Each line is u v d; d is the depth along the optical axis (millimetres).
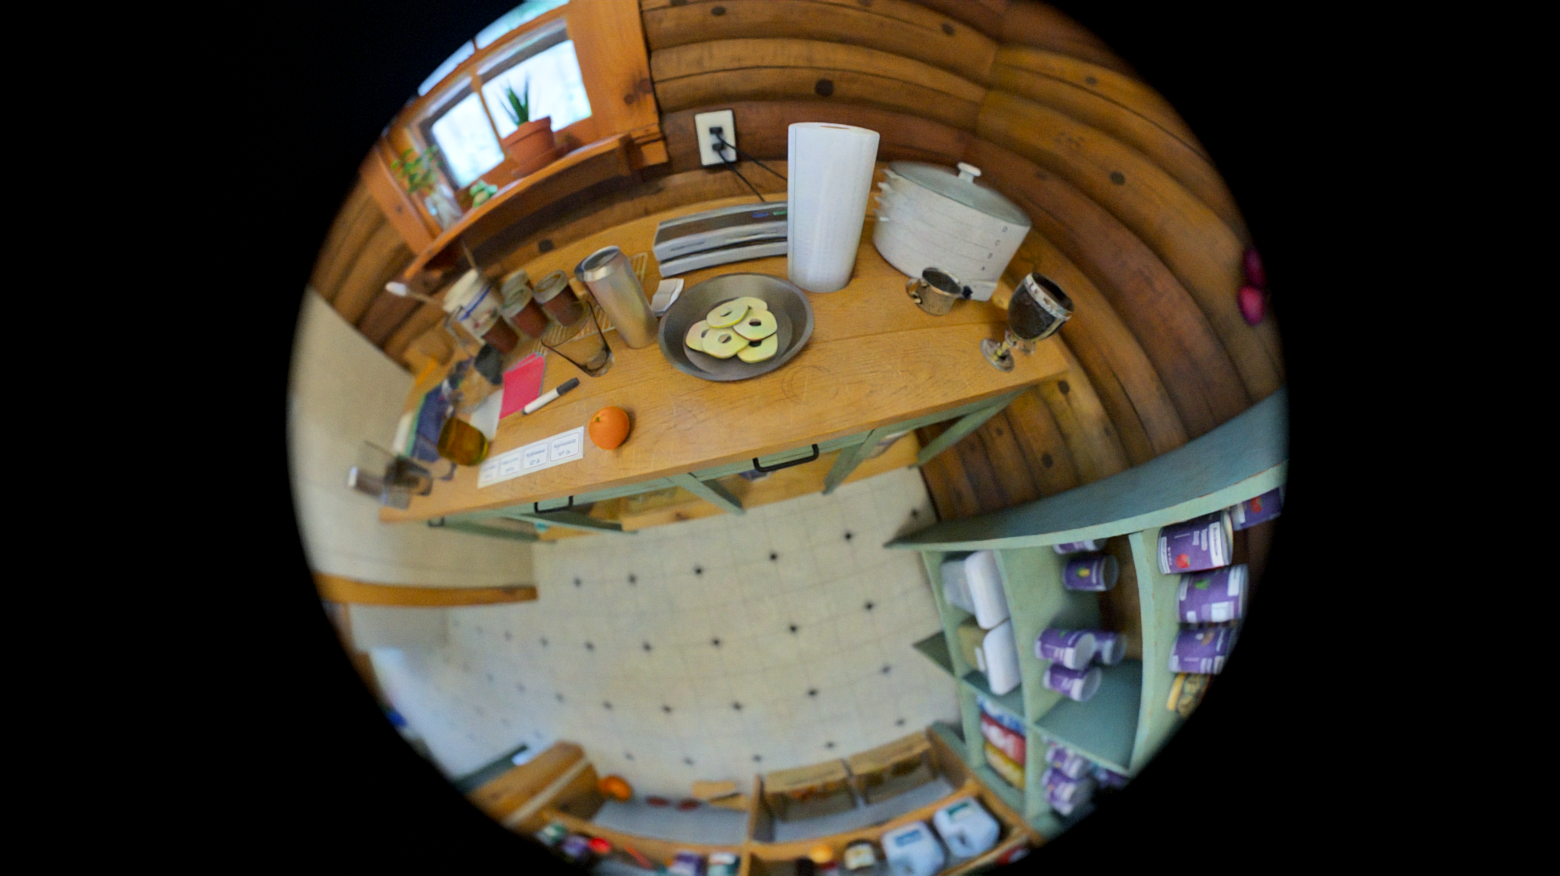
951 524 888
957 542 564
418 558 352
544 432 343
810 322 383
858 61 241
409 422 343
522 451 326
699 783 505
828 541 1105
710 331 403
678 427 349
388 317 253
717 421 354
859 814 364
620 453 332
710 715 738
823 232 351
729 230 428
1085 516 262
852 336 421
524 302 339
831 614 967
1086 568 315
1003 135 309
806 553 1083
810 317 388
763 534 1117
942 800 246
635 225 481
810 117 370
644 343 396
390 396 347
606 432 299
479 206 221
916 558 1061
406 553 307
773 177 498
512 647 731
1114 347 299
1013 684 359
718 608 972
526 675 672
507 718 475
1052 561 389
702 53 197
